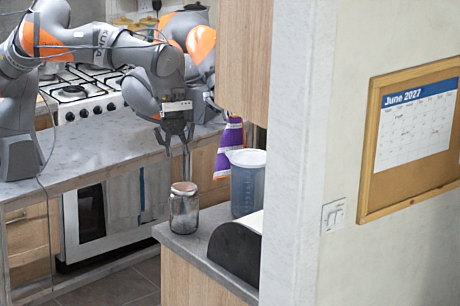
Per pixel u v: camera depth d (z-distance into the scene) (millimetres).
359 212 2342
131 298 4190
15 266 4118
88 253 4312
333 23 2040
